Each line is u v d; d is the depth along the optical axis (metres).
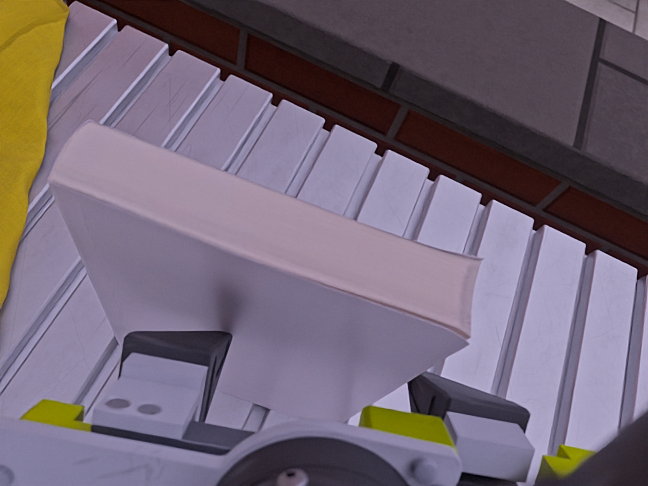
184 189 0.159
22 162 0.344
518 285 0.409
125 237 0.169
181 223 0.154
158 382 0.153
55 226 0.341
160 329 0.245
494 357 0.365
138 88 0.411
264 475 0.115
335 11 0.628
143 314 0.234
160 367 0.154
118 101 0.392
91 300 0.325
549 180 0.694
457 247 0.398
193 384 0.154
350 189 0.401
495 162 0.705
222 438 0.140
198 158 0.385
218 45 0.724
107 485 0.128
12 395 0.294
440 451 0.129
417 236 0.395
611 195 0.648
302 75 0.711
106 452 0.127
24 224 0.328
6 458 0.127
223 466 0.127
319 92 0.724
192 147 0.388
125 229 0.163
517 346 0.373
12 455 0.126
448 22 0.661
